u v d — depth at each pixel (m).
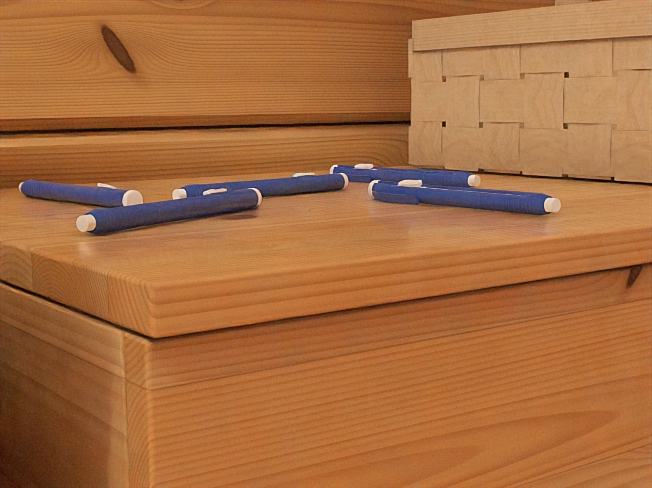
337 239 0.423
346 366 0.377
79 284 0.368
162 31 0.804
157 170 0.814
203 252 0.389
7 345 0.437
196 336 0.339
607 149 0.701
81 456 0.381
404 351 0.392
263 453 0.359
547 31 0.731
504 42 0.765
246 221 0.491
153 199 0.612
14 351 0.430
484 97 0.791
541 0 1.043
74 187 0.583
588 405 0.459
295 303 0.356
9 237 0.440
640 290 0.472
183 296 0.330
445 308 0.402
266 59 0.862
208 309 0.336
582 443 0.459
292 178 0.628
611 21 0.686
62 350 0.387
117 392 0.350
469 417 0.416
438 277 0.393
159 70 0.806
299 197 0.615
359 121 0.934
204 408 0.343
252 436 0.356
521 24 0.750
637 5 0.668
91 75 0.774
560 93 0.730
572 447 0.456
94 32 0.772
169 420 0.336
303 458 0.370
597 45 0.700
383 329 0.385
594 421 0.463
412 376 0.396
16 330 0.426
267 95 0.866
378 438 0.389
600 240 0.446
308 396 0.368
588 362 0.456
